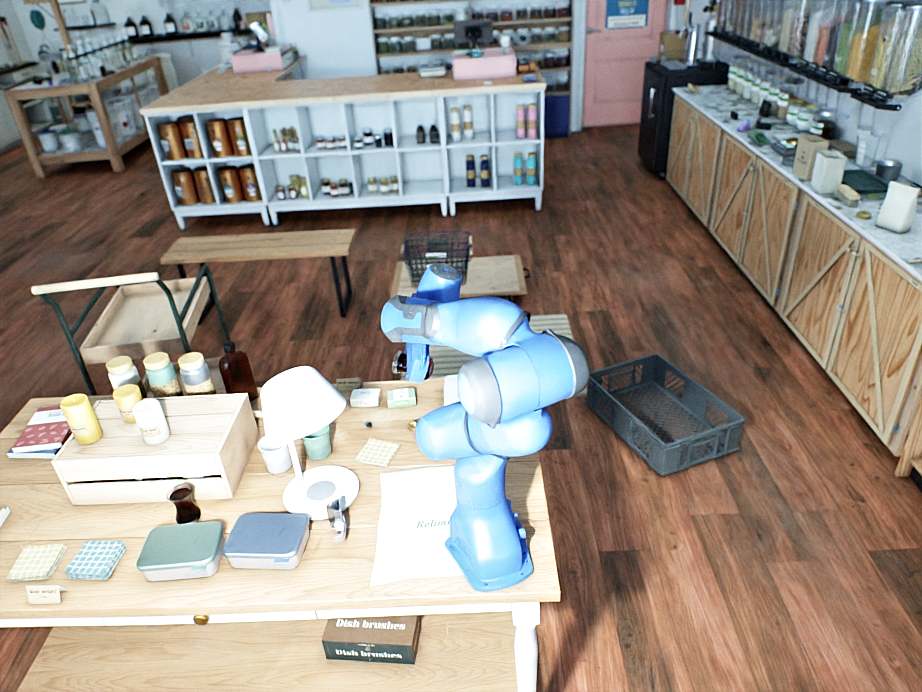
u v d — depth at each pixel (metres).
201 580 1.516
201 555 1.502
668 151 5.845
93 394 2.798
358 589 1.469
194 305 2.973
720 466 2.859
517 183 5.538
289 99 5.063
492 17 6.788
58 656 2.027
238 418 1.796
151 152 7.934
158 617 1.567
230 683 1.928
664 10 7.063
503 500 1.477
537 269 4.616
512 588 1.447
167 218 5.928
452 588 1.456
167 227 5.734
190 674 1.958
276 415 1.498
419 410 2.007
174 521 1.678
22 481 1.838
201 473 1.688
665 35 6.569
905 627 2.165
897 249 2.728
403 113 5.497
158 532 1.569
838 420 3.069
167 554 1.510
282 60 6.243
